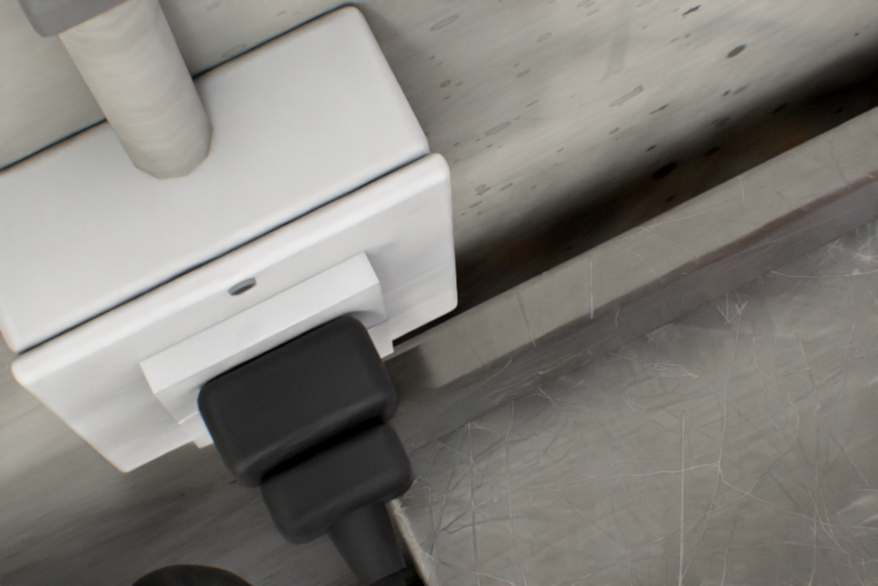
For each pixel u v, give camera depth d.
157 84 0.373
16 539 0.751
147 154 0.405
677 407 0.694
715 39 0.585
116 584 0.934
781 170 0.636
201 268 0.419
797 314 0.699
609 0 0.510
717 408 0.694
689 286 0.652
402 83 0.493
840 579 0.684
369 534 0.445
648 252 0.632
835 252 0.703
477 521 0.689
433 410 0.639
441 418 0.659
